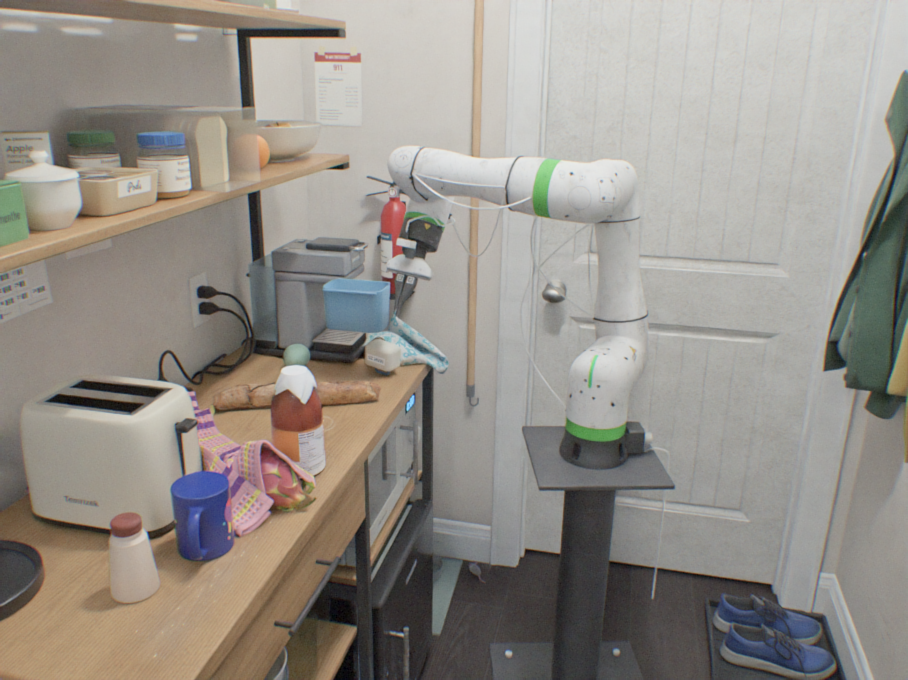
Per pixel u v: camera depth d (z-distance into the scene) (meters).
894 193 1.688
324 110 2.256
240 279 1.991
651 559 2.562
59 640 0.948
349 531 1.423
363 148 2.266
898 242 1.716
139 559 1.007
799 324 2.214
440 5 2.090
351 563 1.620
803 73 2.016
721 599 2.282
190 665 0.912
